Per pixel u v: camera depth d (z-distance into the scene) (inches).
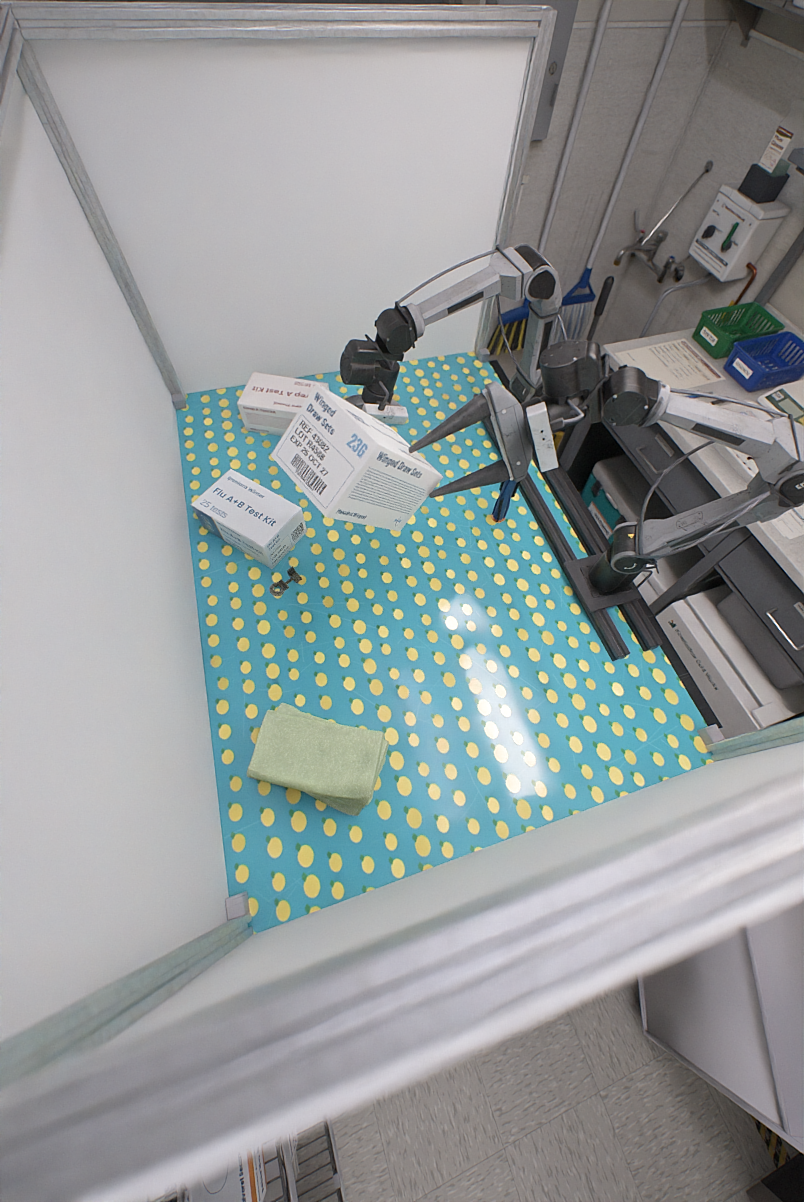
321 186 37.51
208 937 21.02
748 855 7.58
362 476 22.47
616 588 38.61
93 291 31.37
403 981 6.36
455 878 20.82
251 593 38.18
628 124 60.85
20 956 12.12
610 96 57.54
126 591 24.48
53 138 30.18
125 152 32.52
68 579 19.08
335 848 29.73
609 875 7.09
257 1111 5.66
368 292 45.86
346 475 22.27
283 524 37.63
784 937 38.79
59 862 14.43
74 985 13.76
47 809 14.49
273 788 31.21
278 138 34.30
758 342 55.82
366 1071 5.90
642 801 24.90
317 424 22.97
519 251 32.20
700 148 62.66
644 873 7.13
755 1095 36.68
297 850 29.55
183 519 39.93
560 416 25.32
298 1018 6.09
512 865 18.75
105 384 29.16
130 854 18.53
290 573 38.82
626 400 23.66
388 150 36.85
